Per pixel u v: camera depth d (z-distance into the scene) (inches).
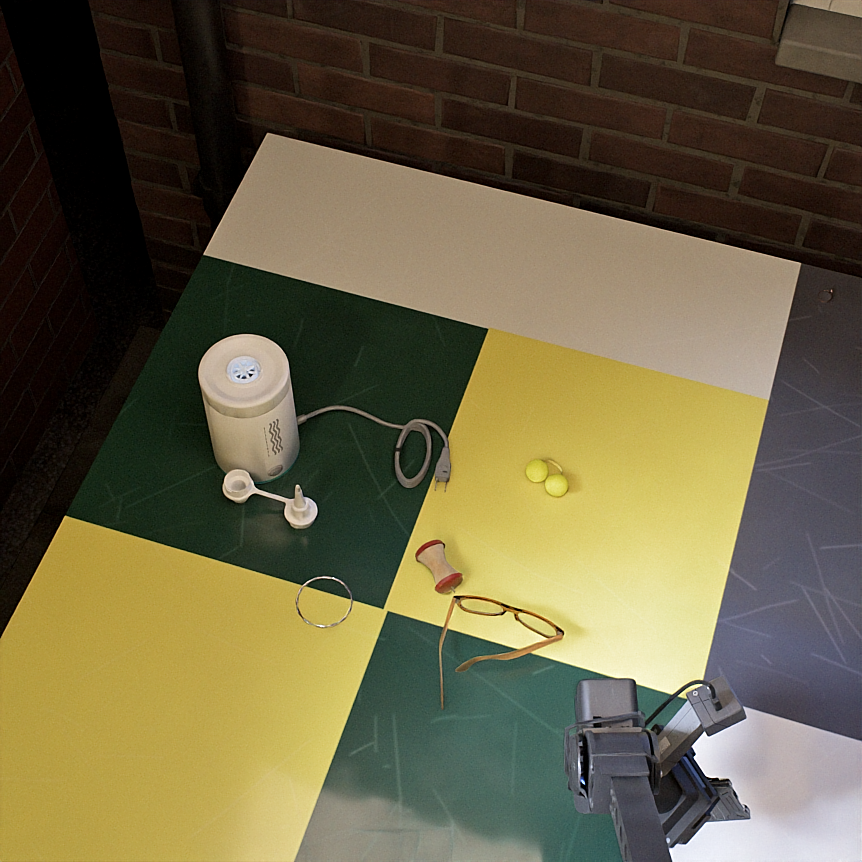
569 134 84.34
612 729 54.91
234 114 88.76
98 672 67.85
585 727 55.46
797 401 76.61
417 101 85.84
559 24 77.82
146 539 71.69
